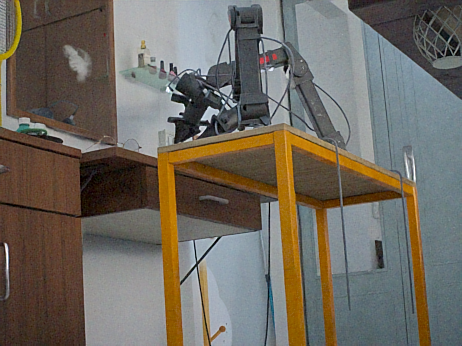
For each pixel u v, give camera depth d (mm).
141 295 2973
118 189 2417
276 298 4041
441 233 3764
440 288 3733
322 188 2830
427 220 3800
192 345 3194
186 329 3176
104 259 2830
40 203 2124
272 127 2102
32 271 2063
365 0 975
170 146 2227
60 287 2140
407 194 2871
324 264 3001
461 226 3727
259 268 6174
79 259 2219
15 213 2043
